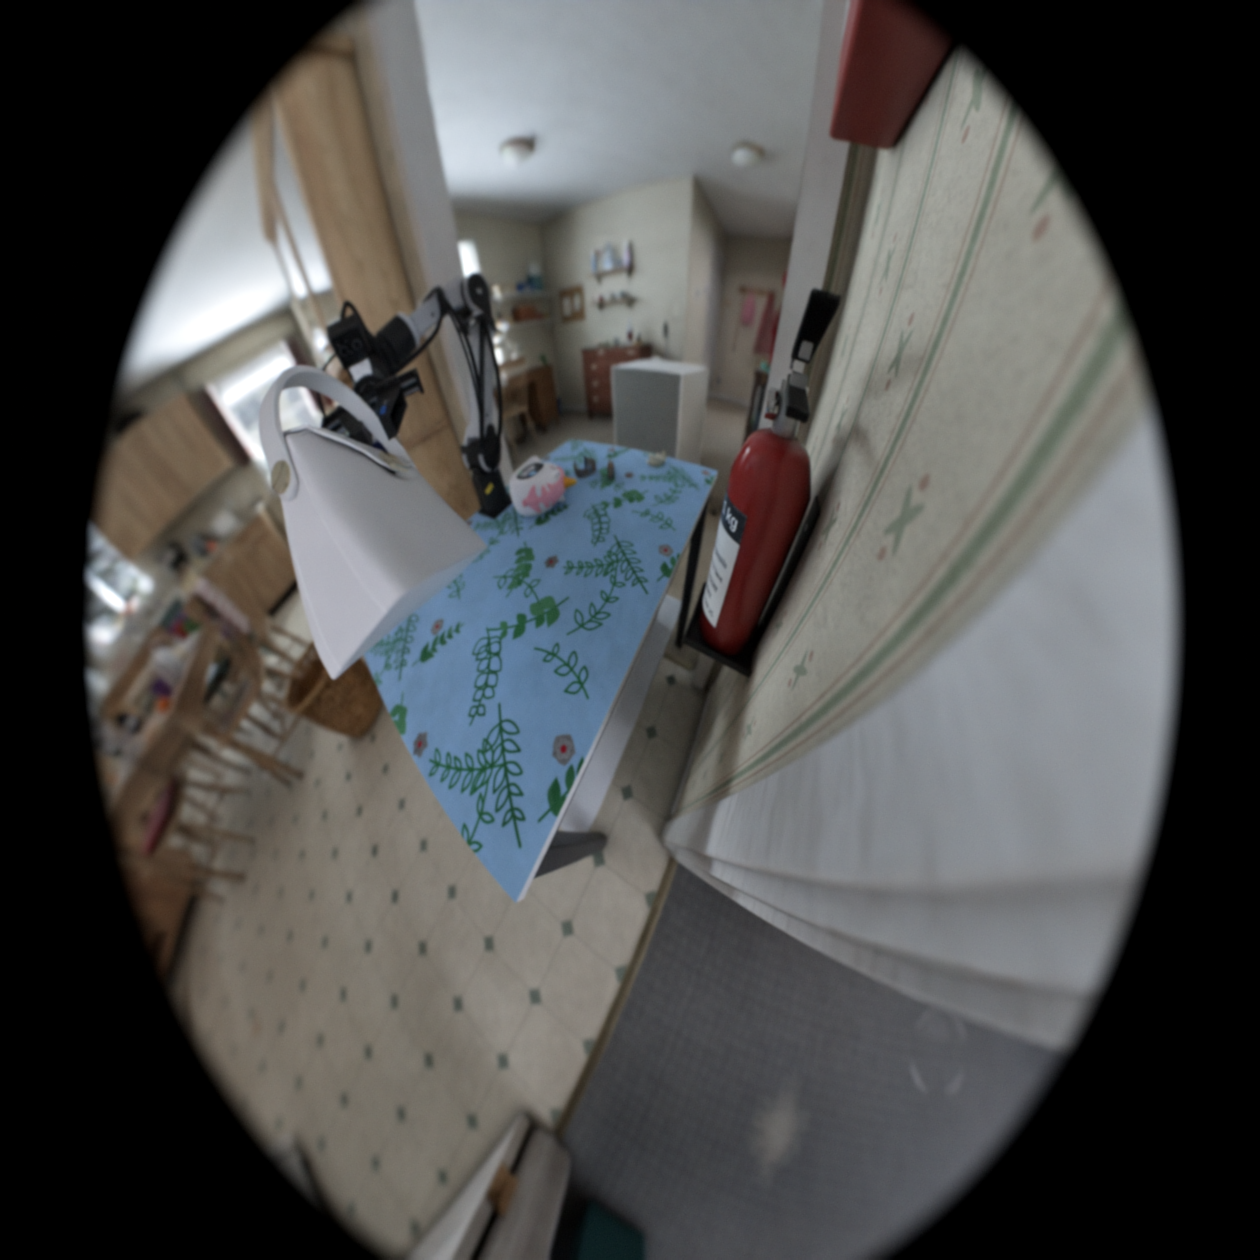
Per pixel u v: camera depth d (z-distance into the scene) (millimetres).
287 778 713
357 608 107
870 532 121
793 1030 405
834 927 60
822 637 163
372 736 928
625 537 489
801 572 256
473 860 714
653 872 724
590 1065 399
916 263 66
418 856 687
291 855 530
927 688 50
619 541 483
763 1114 282
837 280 207
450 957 524
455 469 969
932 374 66
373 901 557
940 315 55
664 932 620
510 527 533
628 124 797
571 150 983
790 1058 360
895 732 60
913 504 81
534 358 2978
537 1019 464
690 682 1110
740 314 3138
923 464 75
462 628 377
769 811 137
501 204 1434
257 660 629
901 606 82
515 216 1725
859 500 142
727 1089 343
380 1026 334
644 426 1566
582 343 3007
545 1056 404
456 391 725
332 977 356
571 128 783
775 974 510
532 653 350
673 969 557
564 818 635
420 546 159
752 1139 246
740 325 3281
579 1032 453
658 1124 302
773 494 223
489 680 326
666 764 925
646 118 749
